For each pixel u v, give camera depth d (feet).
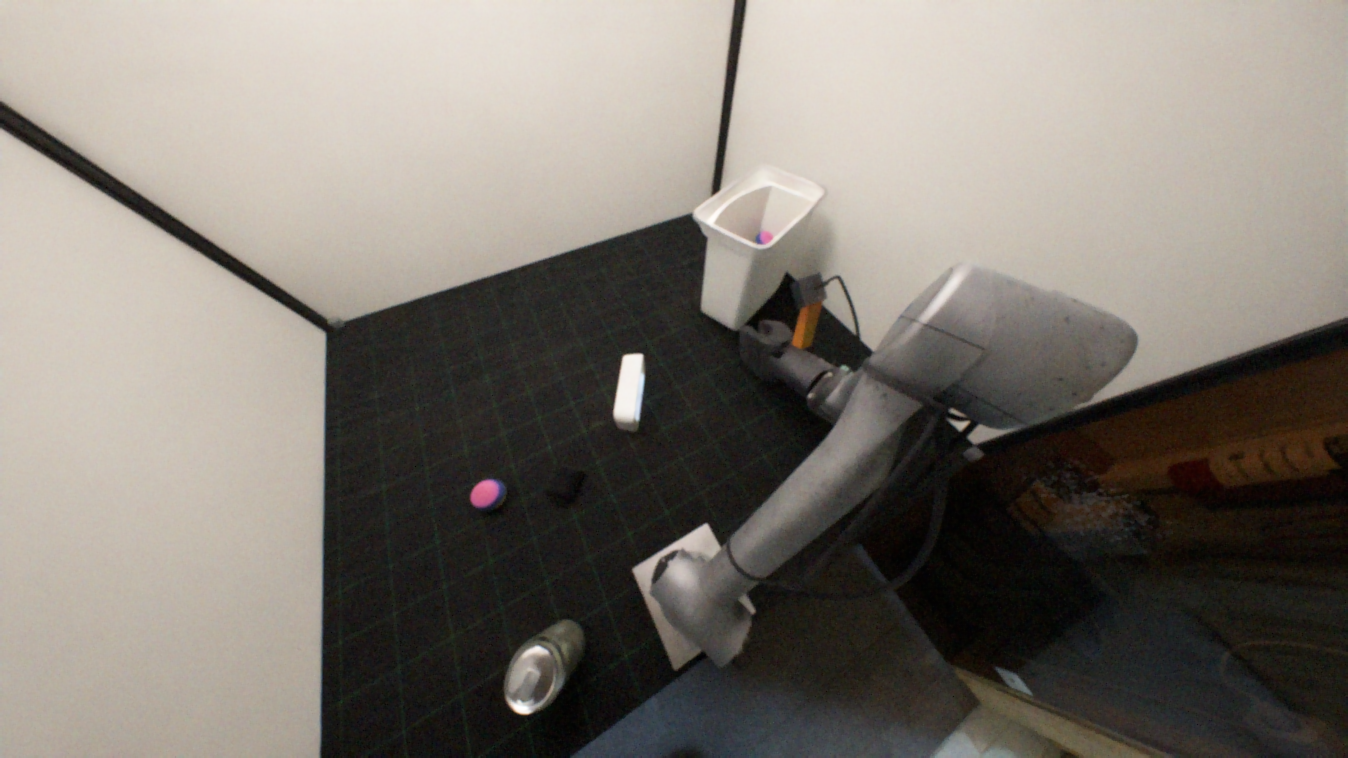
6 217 1.041
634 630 1.359
